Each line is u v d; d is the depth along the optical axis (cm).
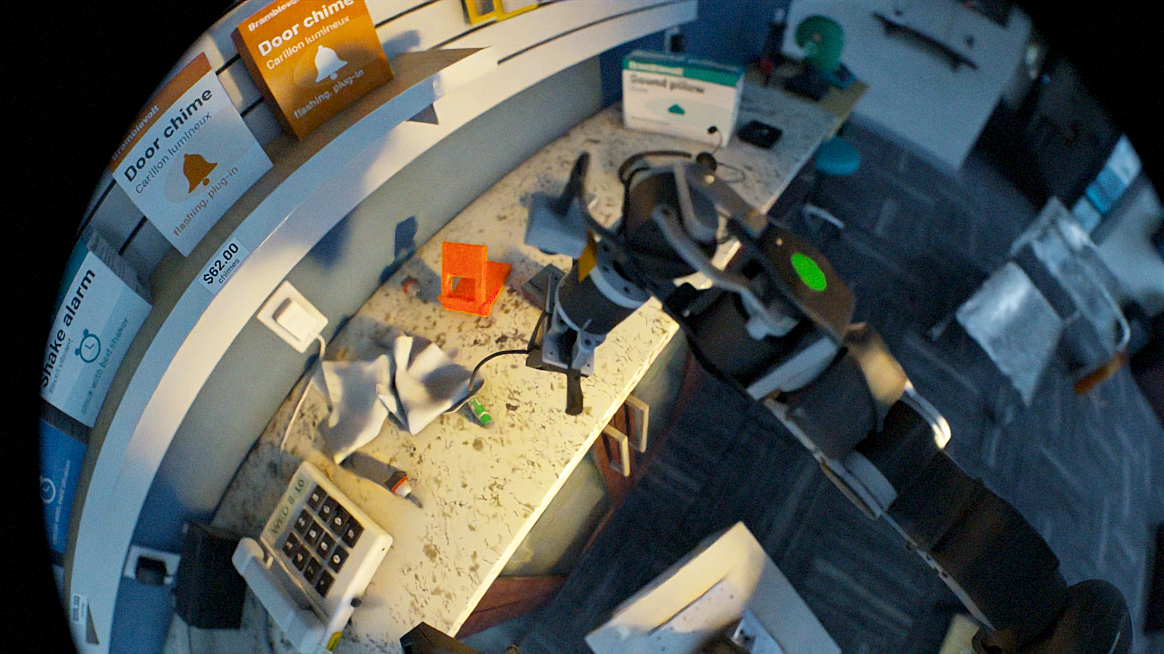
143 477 29.8
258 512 46.6
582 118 75.0
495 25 40.4
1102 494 125.6
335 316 55.0
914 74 162.3
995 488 132.3
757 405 147.6
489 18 38.5
